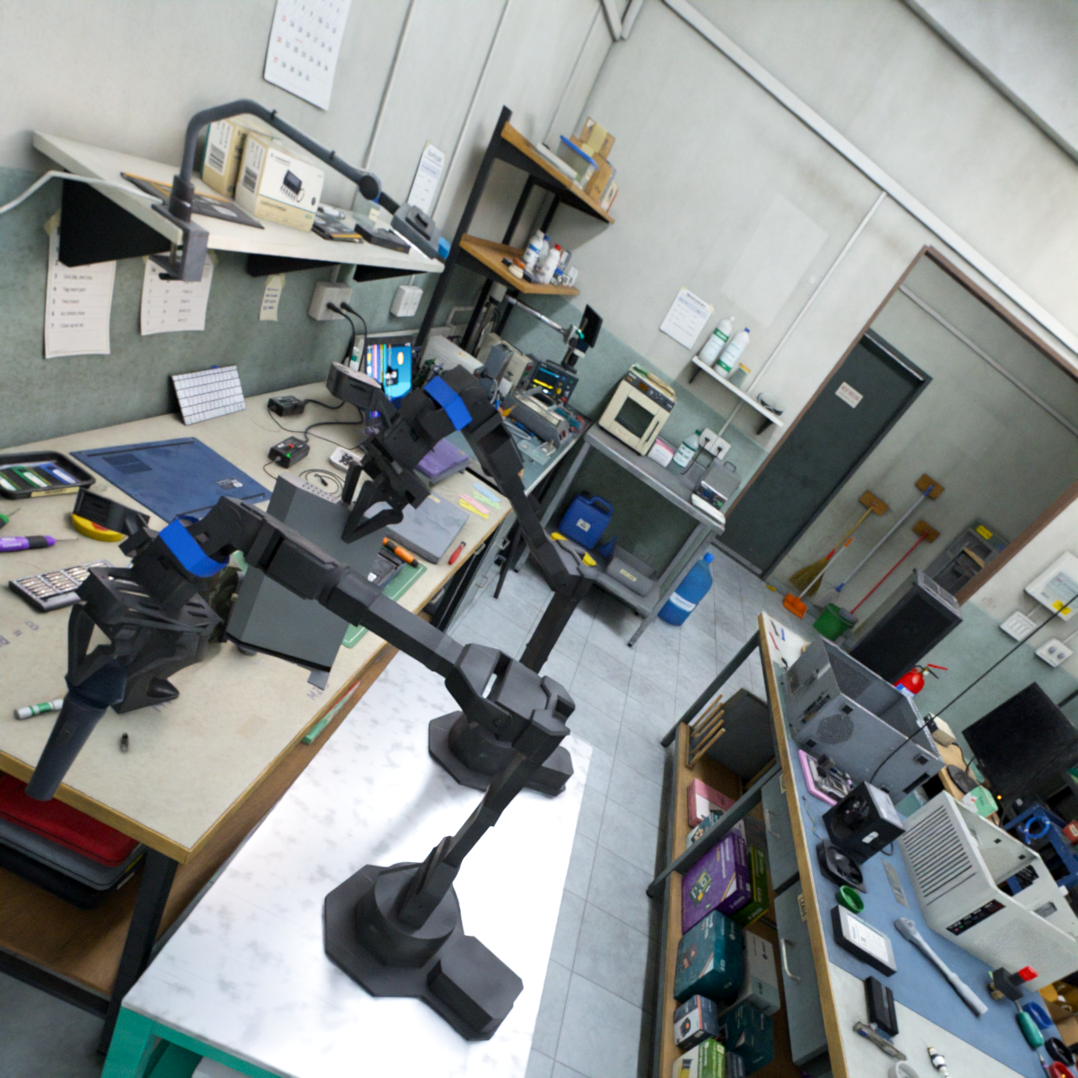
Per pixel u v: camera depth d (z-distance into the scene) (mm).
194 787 902
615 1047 1939
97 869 1192
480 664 671
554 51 2399
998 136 2863
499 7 1886
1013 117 2824
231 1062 764
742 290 3317
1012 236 3030
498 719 652
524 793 1304
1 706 837
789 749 2018
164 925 1278
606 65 2958
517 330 3589
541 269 2763
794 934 1544
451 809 1170
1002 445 5715
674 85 2955
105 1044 1267
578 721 3054
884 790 2111
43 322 1103
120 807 829
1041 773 1966
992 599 3917
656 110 3010
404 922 865
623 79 2973
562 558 1007
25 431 1189
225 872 874
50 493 1126
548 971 1999
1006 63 2694
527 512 896
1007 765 2094
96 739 874
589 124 2470
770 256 3224
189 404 1512
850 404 5833
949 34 2685
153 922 1011
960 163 2929
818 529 6358
